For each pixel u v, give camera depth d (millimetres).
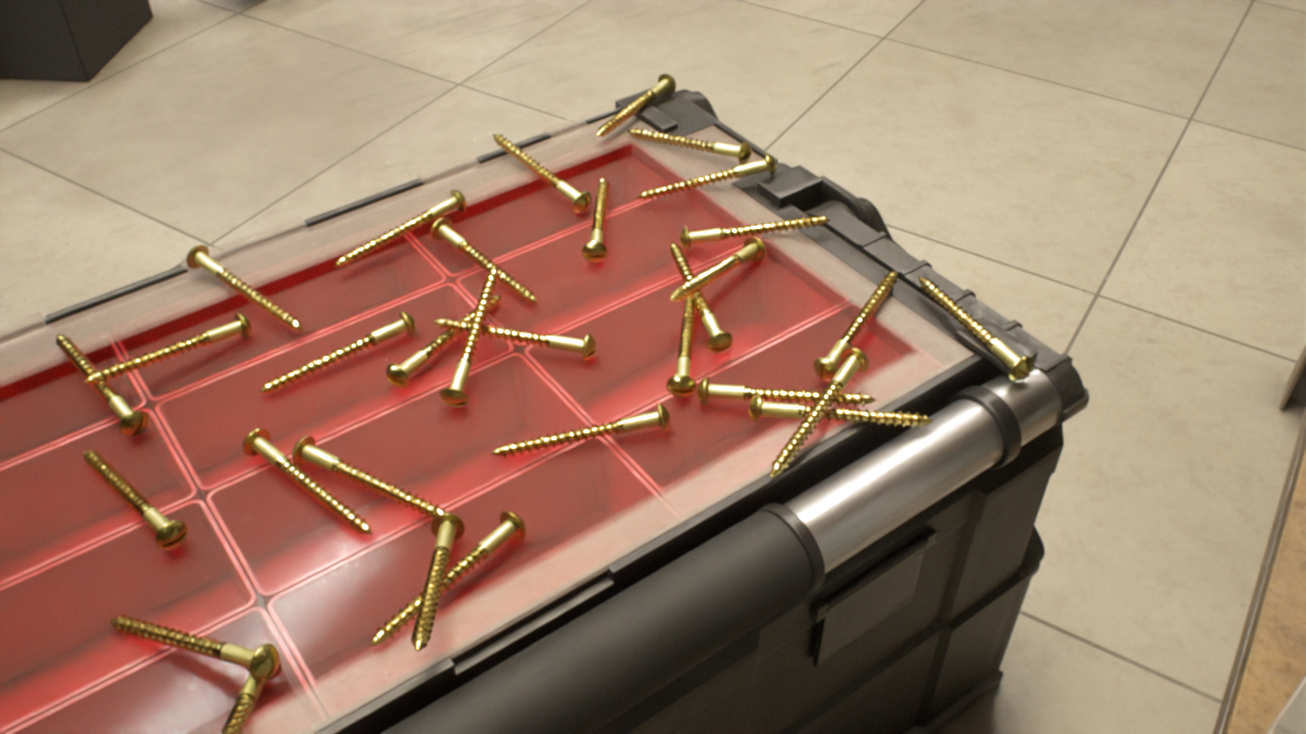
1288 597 538
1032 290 909
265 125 1107
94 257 946
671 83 652
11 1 1121
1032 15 1287
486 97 1146
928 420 452
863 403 457
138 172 1045
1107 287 912
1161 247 952
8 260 944
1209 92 1153
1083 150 1068
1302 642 519
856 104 1134
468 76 1180
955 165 1048
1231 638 662
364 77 1180
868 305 505
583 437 455
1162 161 1054
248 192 1019
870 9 1298
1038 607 679
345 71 1190
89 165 1055
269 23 1277
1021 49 1224
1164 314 886
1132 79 1174
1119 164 1050
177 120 1116
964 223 979
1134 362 844
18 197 1015
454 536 420
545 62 1202
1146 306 893
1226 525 726
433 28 1265
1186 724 620
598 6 1305
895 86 1161
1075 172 1040
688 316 511
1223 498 743
